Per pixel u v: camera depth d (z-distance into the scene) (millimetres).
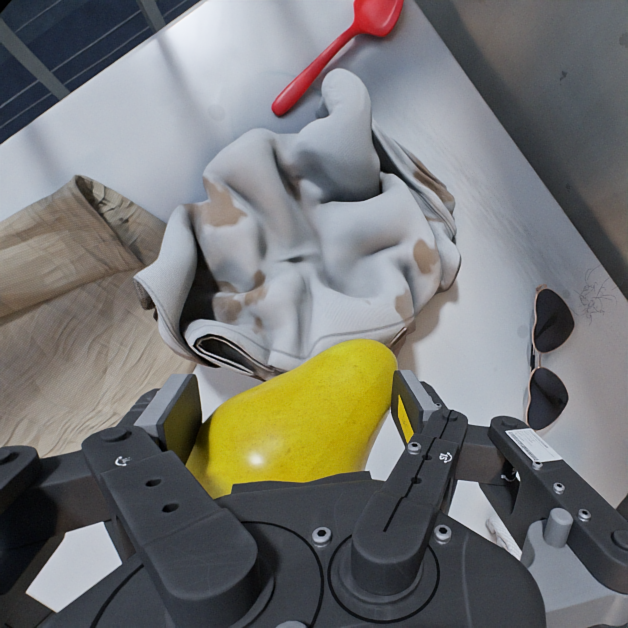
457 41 428
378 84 320
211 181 244
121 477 71
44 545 84
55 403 272
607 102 357
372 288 280
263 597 58
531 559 83
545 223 371
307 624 56
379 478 341
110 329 278
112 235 265
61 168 265
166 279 218
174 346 235
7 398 264
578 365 392
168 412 105
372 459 339
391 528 64
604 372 402
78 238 261
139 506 65
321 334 243
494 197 355
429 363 348
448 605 61
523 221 365
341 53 310
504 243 361
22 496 79
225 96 289
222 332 226
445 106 337
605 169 409
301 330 262
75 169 267
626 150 377
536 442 109
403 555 59
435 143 336
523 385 376
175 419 109
